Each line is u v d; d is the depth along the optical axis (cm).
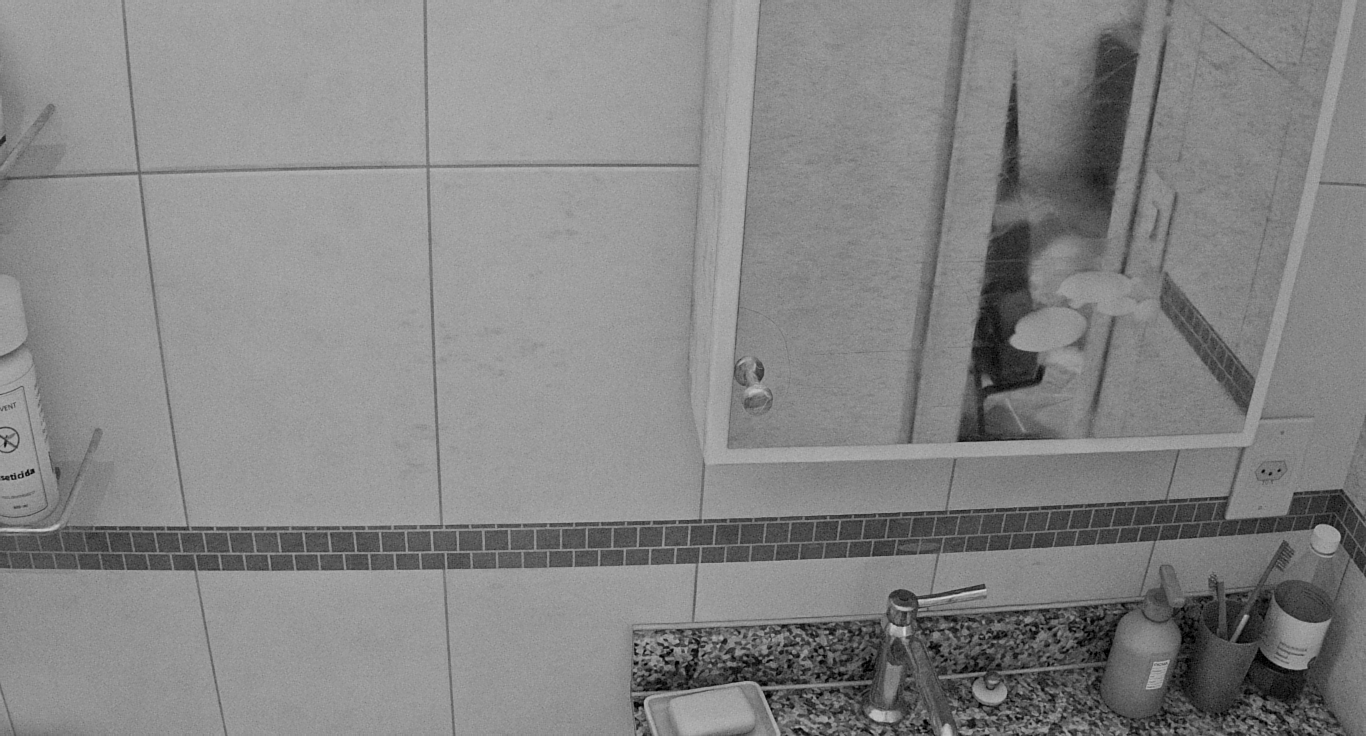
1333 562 144.0
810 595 139.8
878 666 136.8
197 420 122.4
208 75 107.5
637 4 109.2
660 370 125.4
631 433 128.2
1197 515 141.2
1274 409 136.0
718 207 106.0
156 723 139.0
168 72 106.9
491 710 142.5
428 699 140.9
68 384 119.0
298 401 122.6
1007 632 143.0
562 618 137.6
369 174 113.3
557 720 144.2
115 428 121.7
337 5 106.2
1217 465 138.5
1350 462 140.9
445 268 118.2
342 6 106.3
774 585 138.7
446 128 112.3
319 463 126.0
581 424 127.1
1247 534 143.7
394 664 138.2
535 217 117.0
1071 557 141.8
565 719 144.2
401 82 109.9
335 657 137.0
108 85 106.7
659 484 131.2
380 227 115.7
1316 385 135.3
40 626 131.4
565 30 109.6
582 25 109.5
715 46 106.1
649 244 119.4
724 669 140.6
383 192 114.3
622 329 123.0
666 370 125.5
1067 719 139.7
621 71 111.7
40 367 117.9
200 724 139.6
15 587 128.9
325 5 106.1
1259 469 138.4
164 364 119.3
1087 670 146.3
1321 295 130.0
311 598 133.2
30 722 137.4
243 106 109.2
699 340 117.1
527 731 144.5
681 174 116.6
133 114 108.1
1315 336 132.3
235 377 120.8
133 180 110.8
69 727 138.2
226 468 125.1
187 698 137.7
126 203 111.7
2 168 94.9
